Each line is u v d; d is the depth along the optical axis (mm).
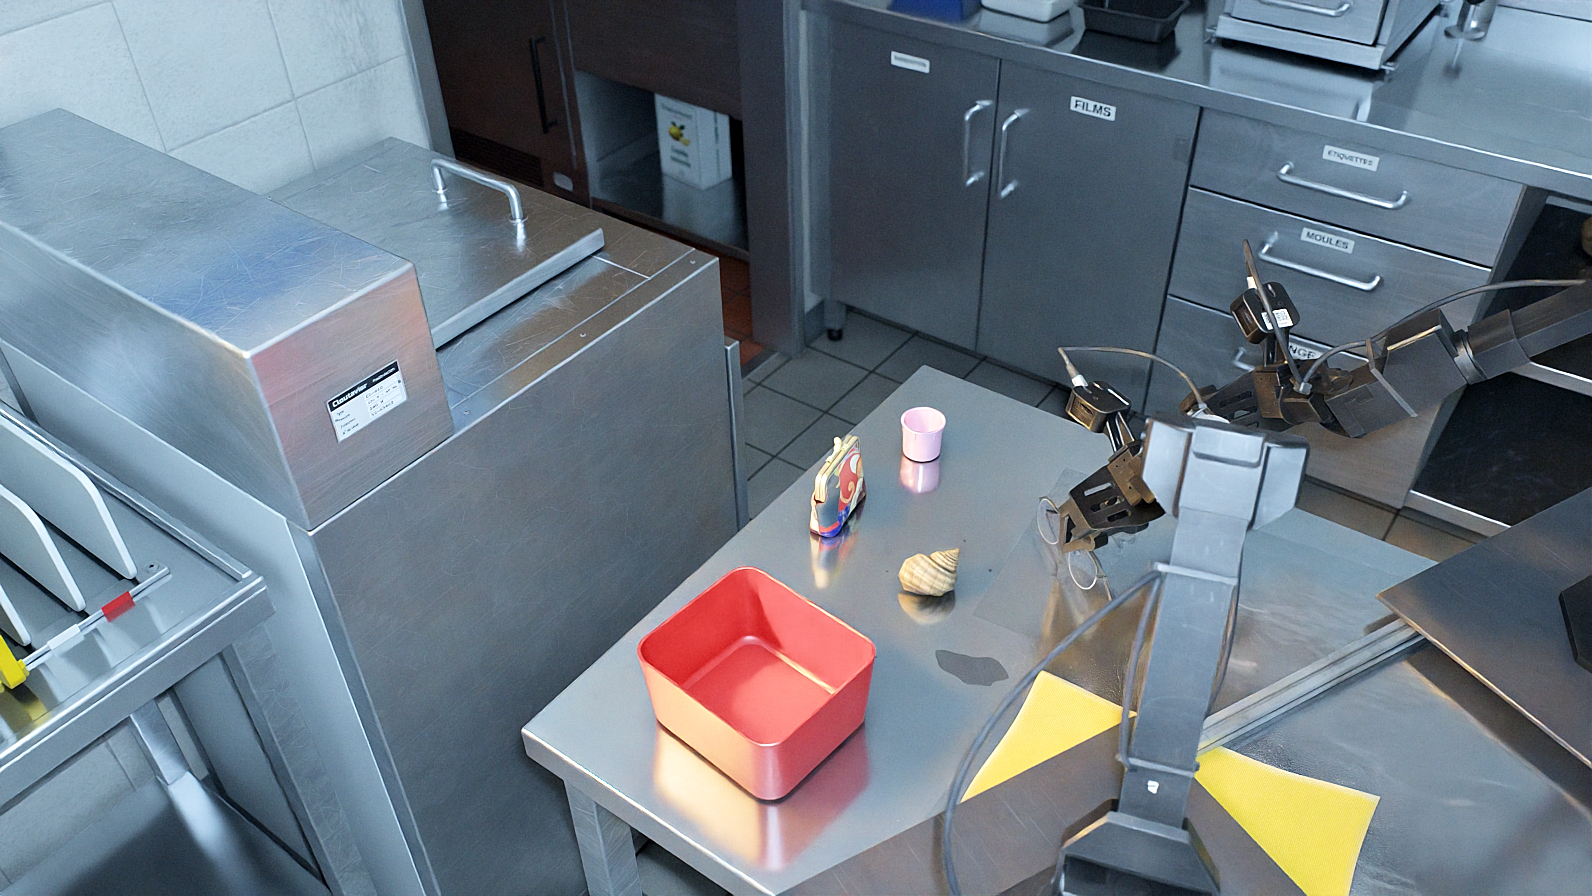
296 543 1238
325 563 1236
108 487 1405
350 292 1149
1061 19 2472
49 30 1468
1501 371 1016
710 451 1746
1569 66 2241
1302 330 2364
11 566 1325
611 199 3408
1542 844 1027
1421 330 1032
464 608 1435
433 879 1581
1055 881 827
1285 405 1160
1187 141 2303
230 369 1107
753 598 1191
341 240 1224
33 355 1434
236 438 1186
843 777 1094
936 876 987
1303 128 2146
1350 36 2211
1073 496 1163
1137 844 805
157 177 1339
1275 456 772
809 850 1038
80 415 1447
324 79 1787
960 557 1303
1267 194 2265
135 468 1427
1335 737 1115
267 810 1940
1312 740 1113
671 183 3473
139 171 1351
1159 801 803
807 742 1055
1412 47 2324
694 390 1658
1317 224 2238
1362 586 1258
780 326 3120
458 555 1393
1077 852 819
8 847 1821
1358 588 1256
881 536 1330
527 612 1536
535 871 1772
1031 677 743
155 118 1608
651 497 1667
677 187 3453
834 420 2951
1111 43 2371
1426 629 1176
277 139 1761
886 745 1119
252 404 1119
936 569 1238
